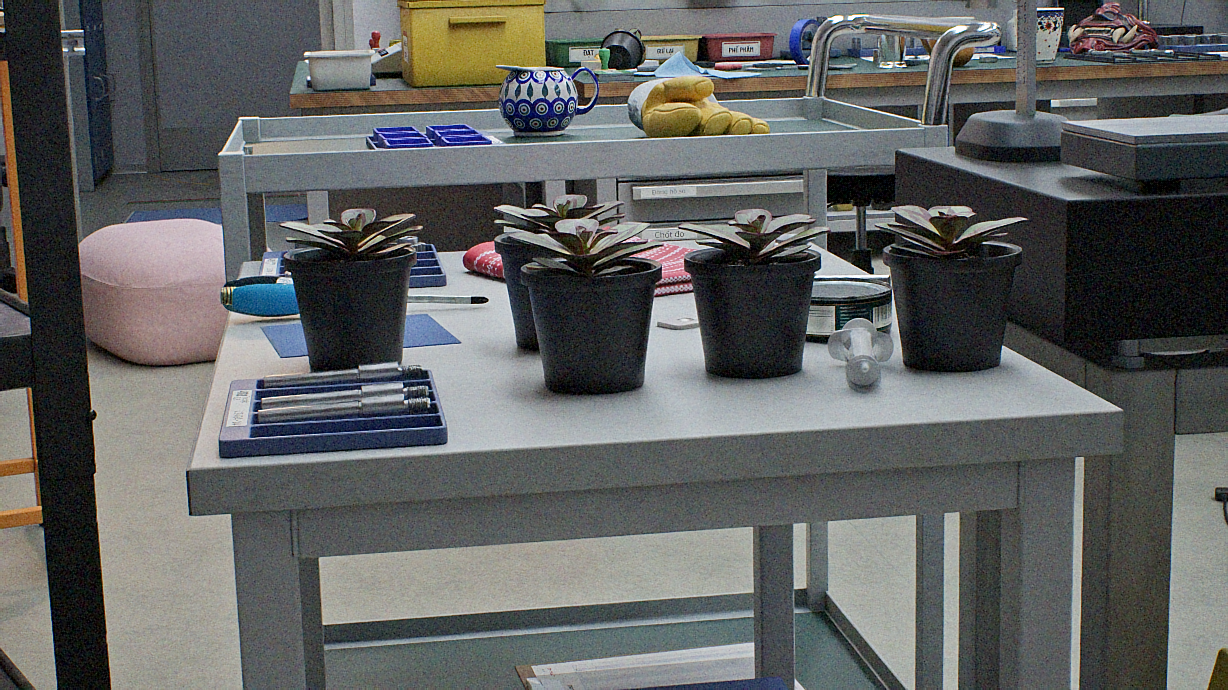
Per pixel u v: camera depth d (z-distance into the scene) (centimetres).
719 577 320.1
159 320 501.6
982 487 113.1
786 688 183.5
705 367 125.0
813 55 237.9
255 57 1025.1
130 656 290.1
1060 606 115.4
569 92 223.1
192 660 287.7
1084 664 143.3
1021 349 152.9
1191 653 279.3
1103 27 412.5
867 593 309.9
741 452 108.3
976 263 119.8
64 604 189.9
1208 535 335.8
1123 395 135.6
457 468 106.0
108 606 313.7
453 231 462.9
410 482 105.7
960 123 521.2
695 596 250.7
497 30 363.9
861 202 501.4
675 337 136.7
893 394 116.8
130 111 1020.8
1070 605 115.5
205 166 1031.8
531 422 112.1
